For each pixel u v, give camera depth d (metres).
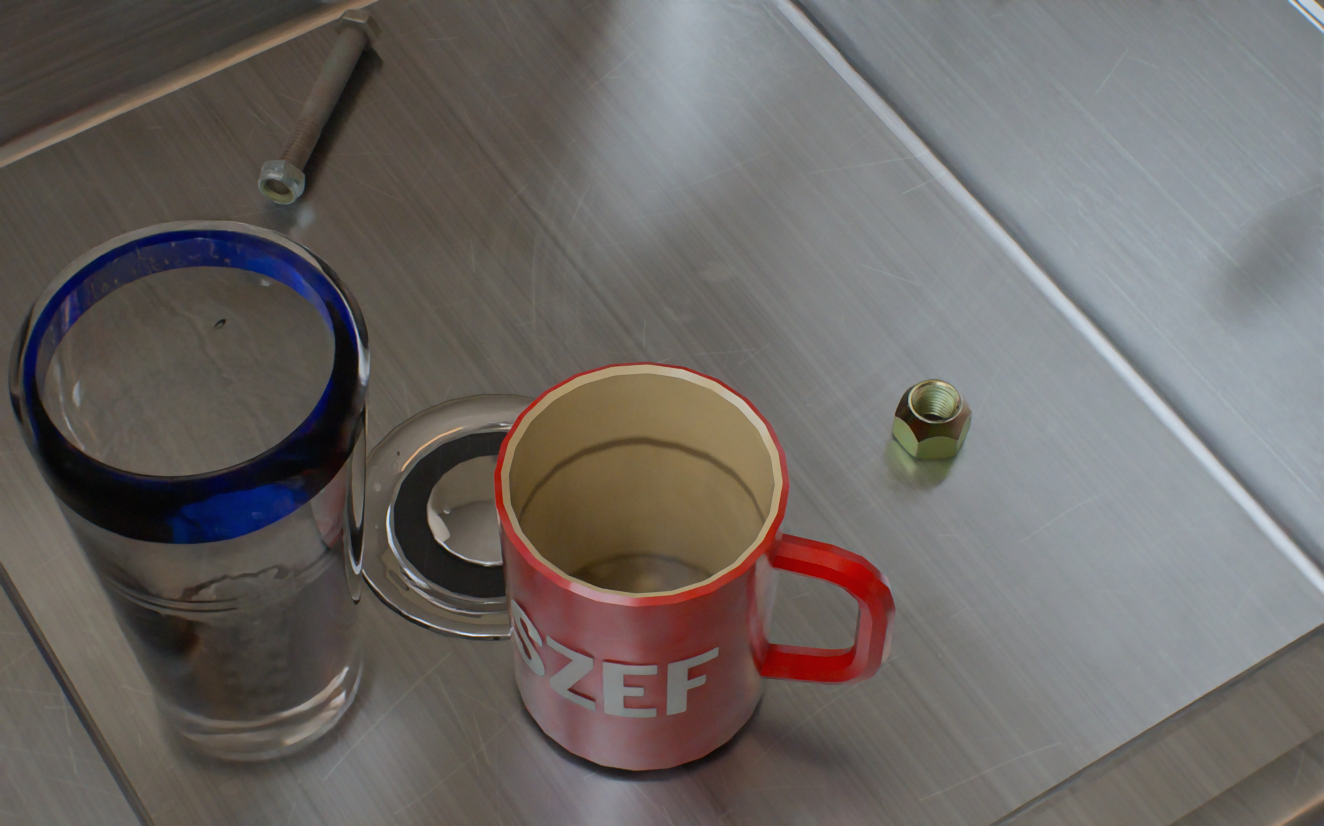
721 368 0.865
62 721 0.590
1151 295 0.840
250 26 0.945
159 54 0.930
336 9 0.958
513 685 0.795
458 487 0.833
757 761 0.781
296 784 0.776
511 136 0.924
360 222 0.901
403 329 0.874
